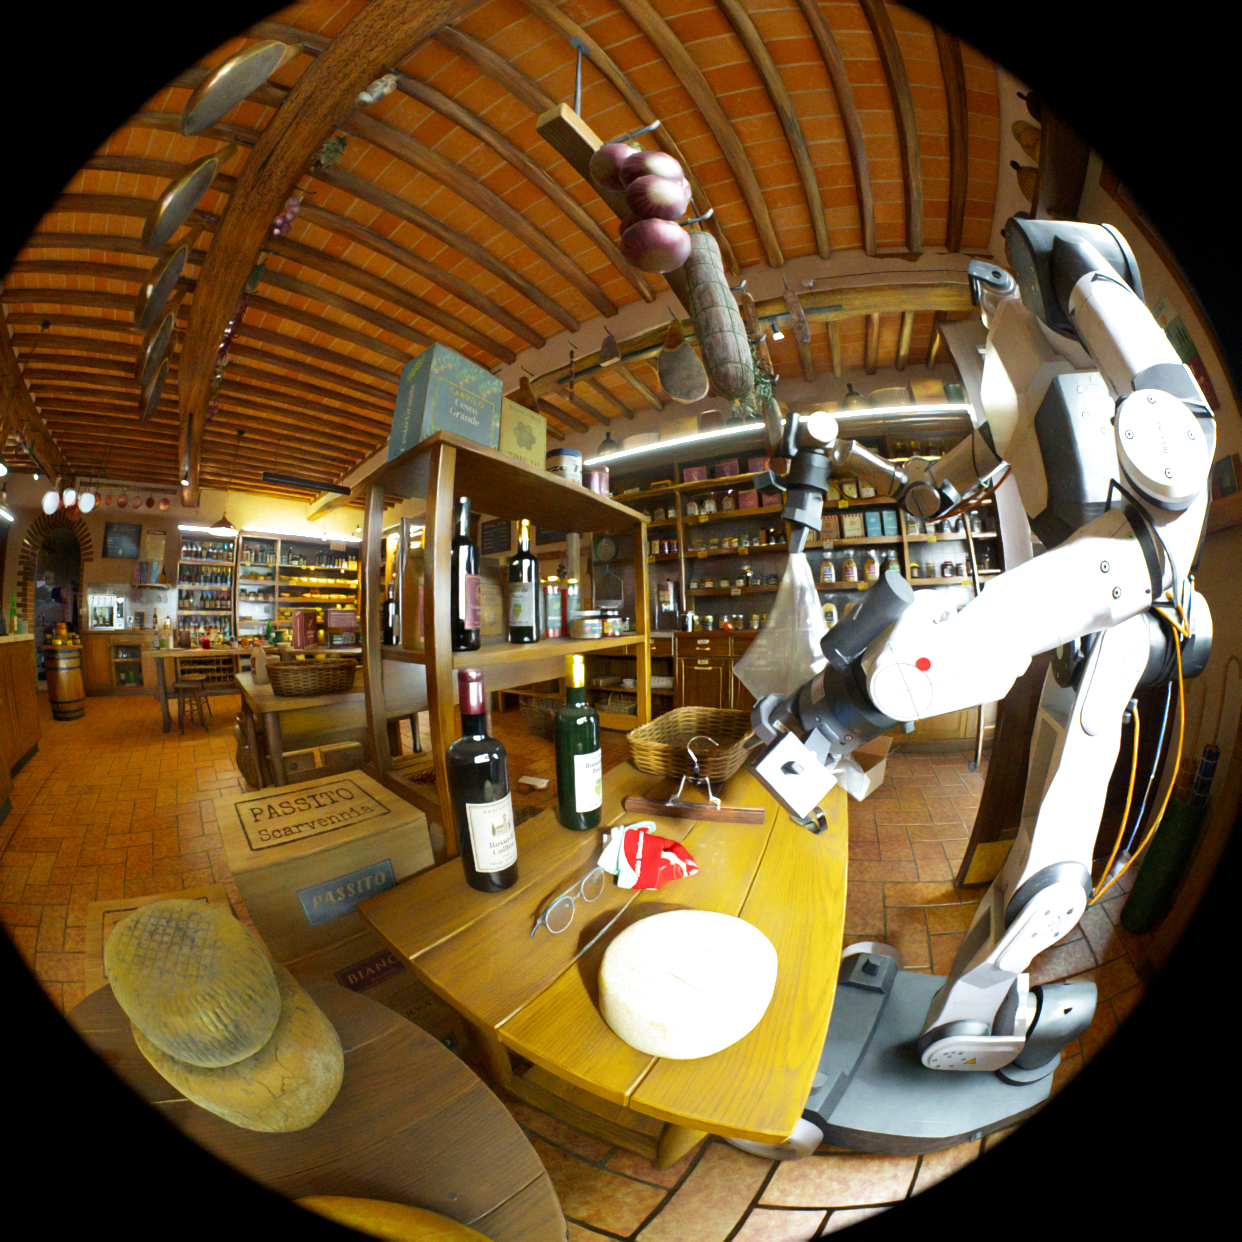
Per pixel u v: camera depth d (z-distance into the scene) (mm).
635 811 638
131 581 2858
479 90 513
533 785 2141
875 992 389
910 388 2134
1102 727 150
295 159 447
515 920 351
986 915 256
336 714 1159
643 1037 165
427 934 305
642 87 551
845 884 347
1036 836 203
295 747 1708
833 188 914
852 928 765
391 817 509
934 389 2000
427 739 3012
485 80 463
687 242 236
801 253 1458
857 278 1329
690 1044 151
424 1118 81
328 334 1904
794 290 1545
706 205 1204
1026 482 276
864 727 272
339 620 1520
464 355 2593
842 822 499
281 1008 107
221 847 959
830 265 1398
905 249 1110
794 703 362
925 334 1801
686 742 1007
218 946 100
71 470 1586
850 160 693
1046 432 202
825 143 649
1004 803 682
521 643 894
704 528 3339
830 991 190
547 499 955
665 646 3042
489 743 429
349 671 1230
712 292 371
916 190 659
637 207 224
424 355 692
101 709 1783
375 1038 156
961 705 183
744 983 189
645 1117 232
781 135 688
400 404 724
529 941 316
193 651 2239
